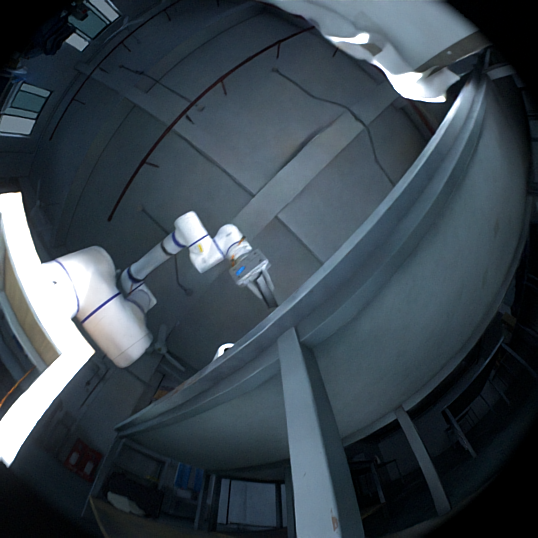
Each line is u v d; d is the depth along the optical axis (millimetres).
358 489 2536
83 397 1624
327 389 349
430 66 113
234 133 2532
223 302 3382
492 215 213
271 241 3045
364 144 2499
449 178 174
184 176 2740
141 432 430
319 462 87
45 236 2576
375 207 2826
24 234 130
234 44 1870
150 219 2946
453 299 283
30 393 59
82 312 323
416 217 208
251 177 2367
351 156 2586
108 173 2658
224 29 1646
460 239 241
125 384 2334
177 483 1215
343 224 2936
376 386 357
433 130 1731
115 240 3057
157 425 380
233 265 714
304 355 226
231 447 481
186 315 3490
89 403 1636
